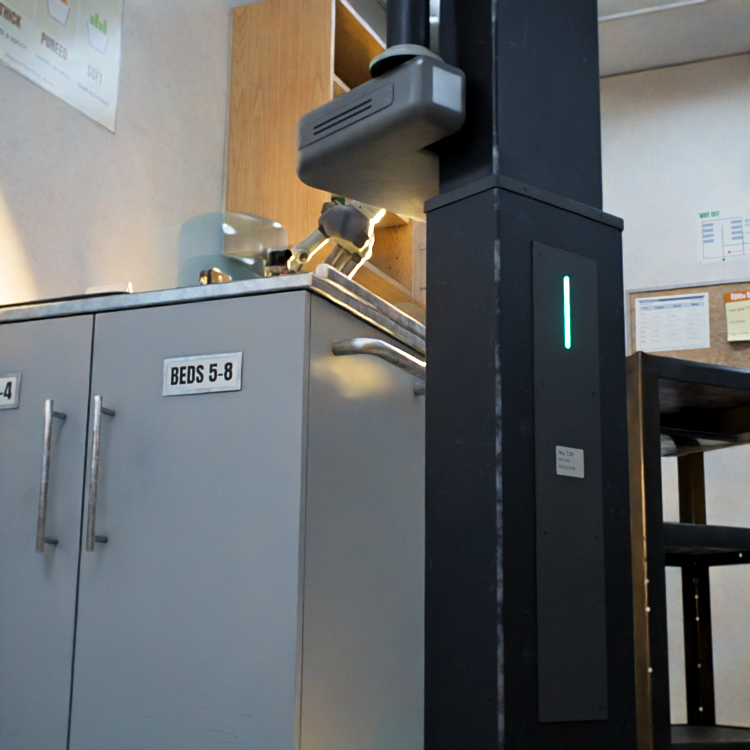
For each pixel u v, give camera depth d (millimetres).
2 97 2539
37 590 1942
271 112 3324
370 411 2046
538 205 1415
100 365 1979
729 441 3307
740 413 3343
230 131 3366
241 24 3422
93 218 2797
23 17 2618
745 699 4381
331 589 1863
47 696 1897
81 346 2002
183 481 1875
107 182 2857
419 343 2247
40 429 2002
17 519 1985
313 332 1870
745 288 4652
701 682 3432
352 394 1985
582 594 1361
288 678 1743
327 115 1509
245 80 3379
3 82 2545
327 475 1879
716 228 4750
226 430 1862
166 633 1835
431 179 1572
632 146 4953
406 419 2189
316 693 1793
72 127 2749
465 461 1348
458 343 1384
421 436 2250
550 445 1364
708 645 3424
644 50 4824
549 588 1328
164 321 1946
